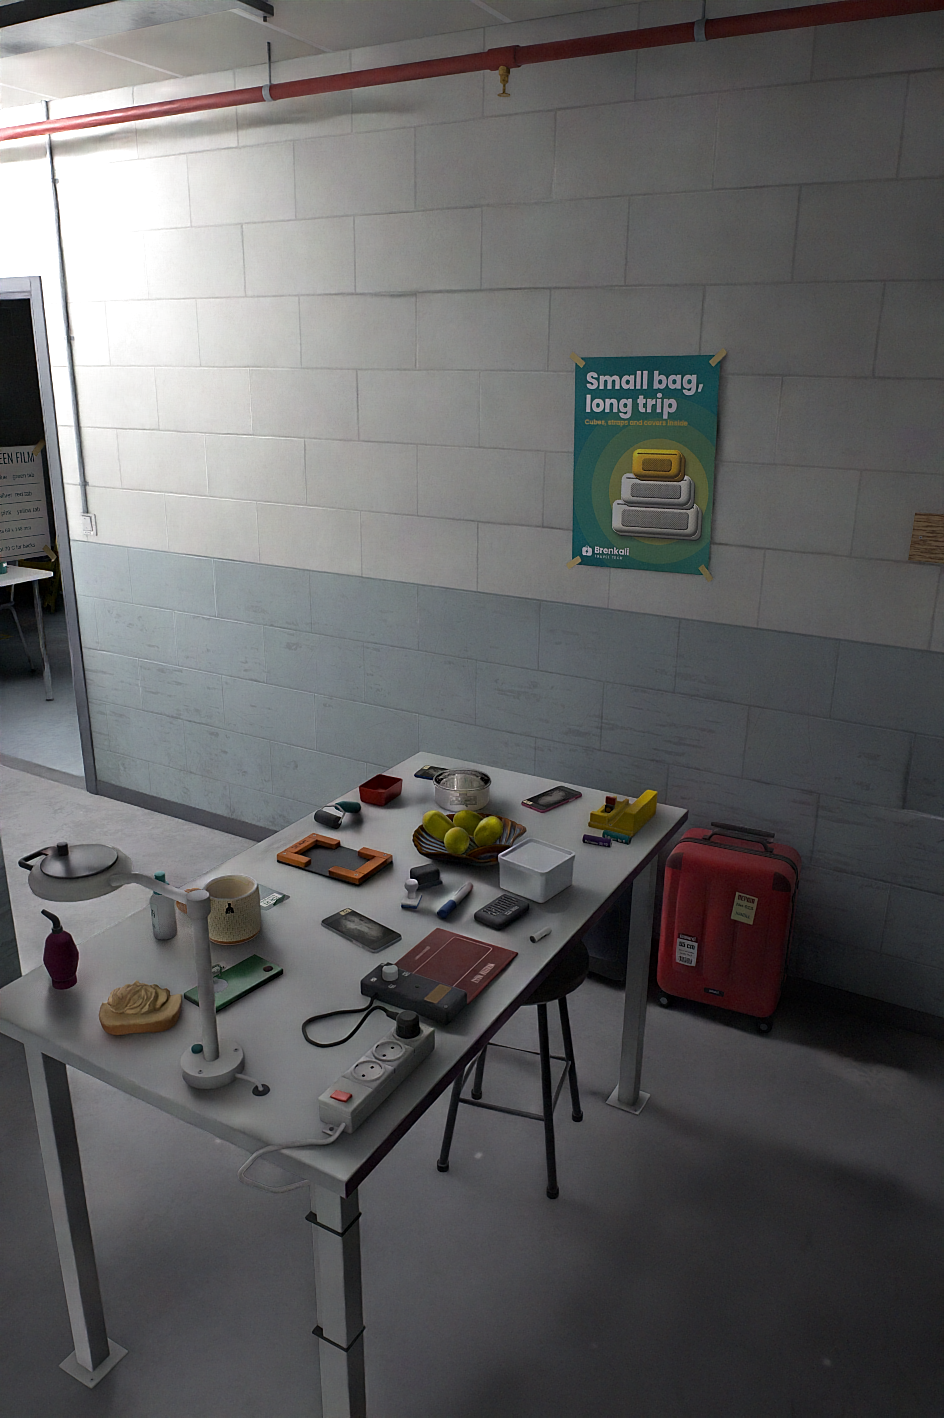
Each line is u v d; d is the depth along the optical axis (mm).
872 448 2579
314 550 3543
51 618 7607
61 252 3732
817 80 2411
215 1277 2121
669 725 3067
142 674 4151
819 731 2847
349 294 3197
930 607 2615
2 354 8432
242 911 1811
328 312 3252
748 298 2625
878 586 2664
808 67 2413
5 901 2909
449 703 3441
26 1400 1854
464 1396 1879
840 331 2540
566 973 2242
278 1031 1594
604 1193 2358
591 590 3070
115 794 4437
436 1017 1617
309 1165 1328
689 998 2994
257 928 1854
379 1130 1389
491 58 2593
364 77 2781
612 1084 2722
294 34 2844
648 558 2950
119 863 1528
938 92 2300
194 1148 2475
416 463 3247
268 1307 2055
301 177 3165
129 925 1888
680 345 2743
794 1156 2476
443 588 3326
